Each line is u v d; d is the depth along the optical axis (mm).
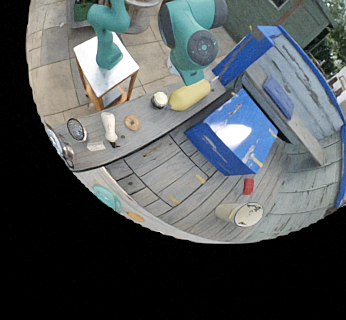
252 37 1009
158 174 511
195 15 326
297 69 1392
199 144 784
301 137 977
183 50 282
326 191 425
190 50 276
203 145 765
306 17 2803
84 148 237
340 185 361
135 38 1887
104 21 482
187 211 359
